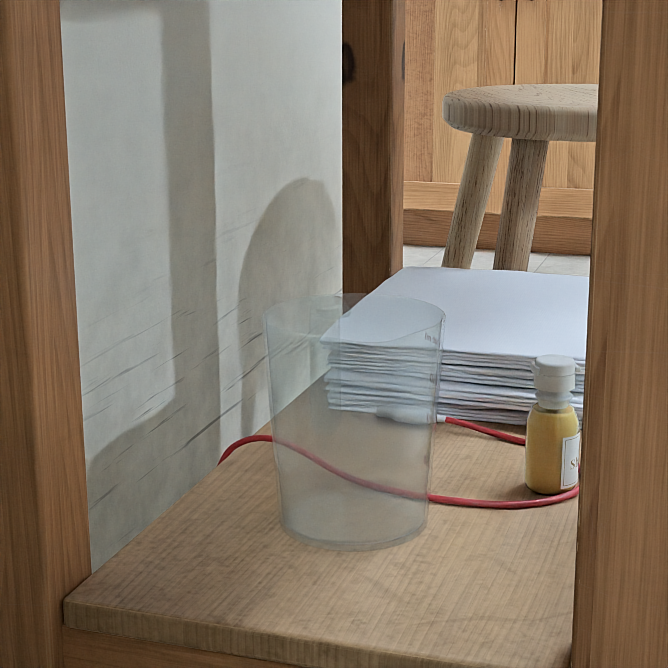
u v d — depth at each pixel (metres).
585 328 0.907
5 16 0.544
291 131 1.392
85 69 0.963
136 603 0.615
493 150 1.378
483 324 0.919
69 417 0.620
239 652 0.595
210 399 1.238
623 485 0.510
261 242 1.333
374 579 0.639
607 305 0.495
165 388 1.140
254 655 0.593
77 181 0.965
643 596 0.519
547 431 0.728
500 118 1.207
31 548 0.608
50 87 0.580
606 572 0.522
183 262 1.155
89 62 0.968
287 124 1.378
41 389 0.593
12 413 0.593
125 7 1.014
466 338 0.884
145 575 0.644
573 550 0.670
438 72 2.683
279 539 0.685
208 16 1.164
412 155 2.744
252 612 0.605
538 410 0.737
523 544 0.678
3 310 0.580
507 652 0.569
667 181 0.476
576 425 0.735
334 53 1.508
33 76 0.566
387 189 1.127
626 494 0.511
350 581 0.636
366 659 0.575
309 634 0.585
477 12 2.628
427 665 0.566
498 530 0.695
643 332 0.493
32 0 0.560
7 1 0.543
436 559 0.660
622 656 0.528
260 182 1.317
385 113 1.111
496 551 0.669
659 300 0.488
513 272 1.080
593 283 0.494
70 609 0.619
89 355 1.003
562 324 0.919
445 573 0.645
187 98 1.136
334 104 1.523
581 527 0.520
